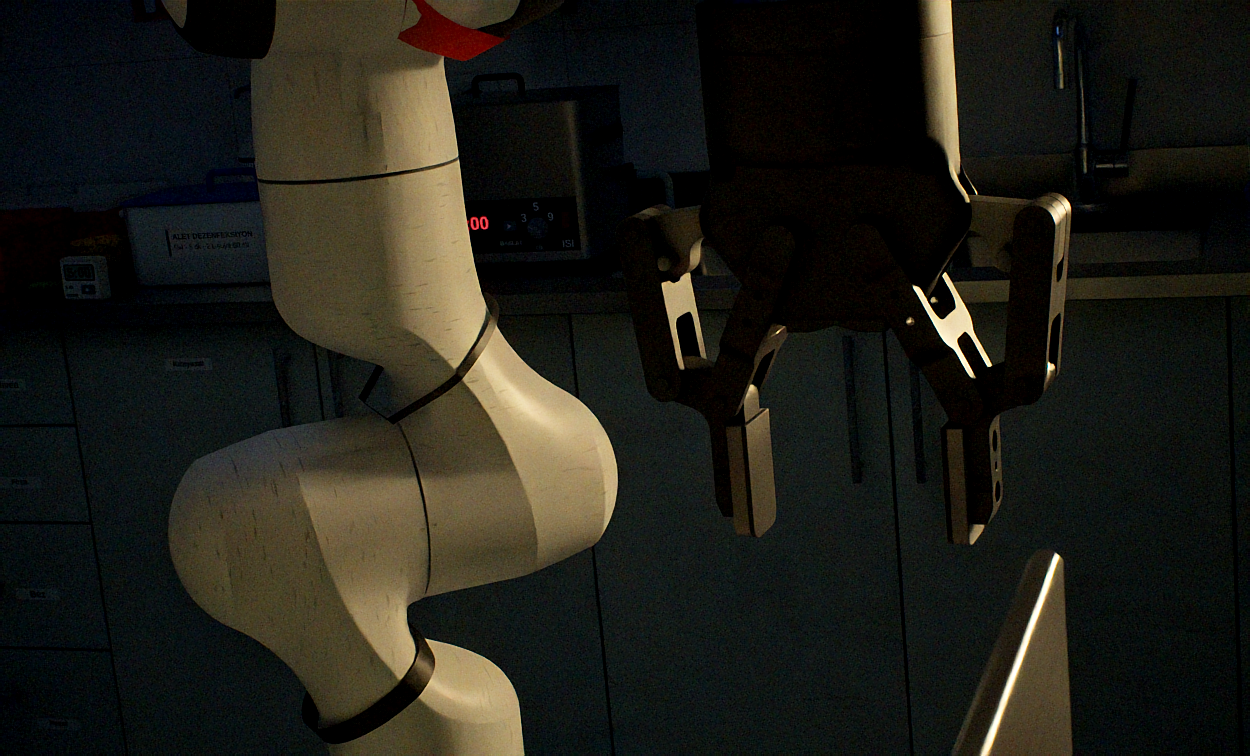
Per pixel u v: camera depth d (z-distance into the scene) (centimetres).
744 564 276.7
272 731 305.7
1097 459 259.0
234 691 306.0
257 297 289.4
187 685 308.3
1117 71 304.0
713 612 279.8
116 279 316.2
